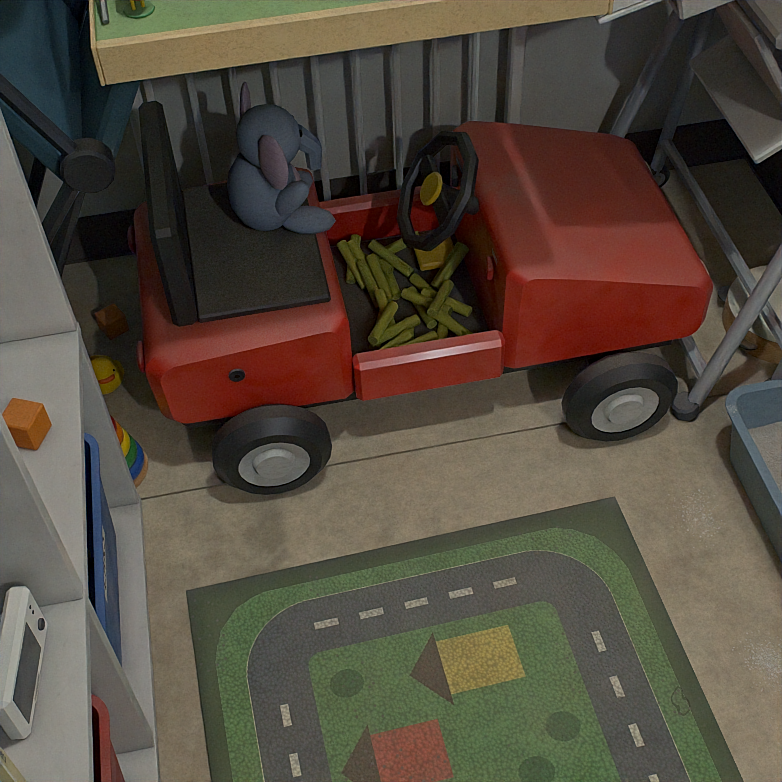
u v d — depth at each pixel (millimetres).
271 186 1571
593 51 1965
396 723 1472
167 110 1883
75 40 1552
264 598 1600
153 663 1545
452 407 1826
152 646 1562
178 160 1964
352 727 1470
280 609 1588
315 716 1482
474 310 1787
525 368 1756
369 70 1903
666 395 1685
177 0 1121
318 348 1582
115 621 1477
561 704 1481
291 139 1534
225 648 1551
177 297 1509
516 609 1575
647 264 1638
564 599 1583
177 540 1675
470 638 1548
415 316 1731
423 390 1852
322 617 1577
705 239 2069
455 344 1645
